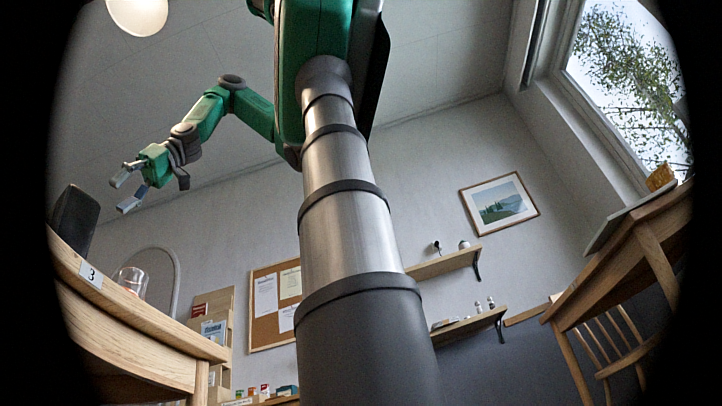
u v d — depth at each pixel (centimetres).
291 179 278.6
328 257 33.0
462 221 226.3
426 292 202.1
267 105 96.1
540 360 167.0
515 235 212.8
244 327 208.9
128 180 265.8
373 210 37.3
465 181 245.3
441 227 226.5
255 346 199.2
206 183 290.4
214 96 89.2
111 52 186.9
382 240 35.2
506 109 281.6
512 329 179.7
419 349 28.0
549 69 235.5
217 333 200.4
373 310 28.3
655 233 67.7
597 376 119.8
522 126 267.0
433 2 222.7
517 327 179.8
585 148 195.0
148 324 45.5
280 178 281.6
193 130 71.4
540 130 245.7
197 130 72.6
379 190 40.6
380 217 37.4
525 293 189.9
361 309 28.2
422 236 225.1
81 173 244.5
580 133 202.1
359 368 25.3
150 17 121.6
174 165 66.5
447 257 192.0
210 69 217.8
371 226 35.5
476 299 193.9
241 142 270.3
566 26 203.4
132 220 286.4
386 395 24.1
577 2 186.5
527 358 169.1
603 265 87.0
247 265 236.4
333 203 36.7
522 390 160.6
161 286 236.6
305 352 28.8
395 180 257.8
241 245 247.8
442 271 203.6
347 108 52.7
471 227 222.3
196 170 279.2
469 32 246.4
